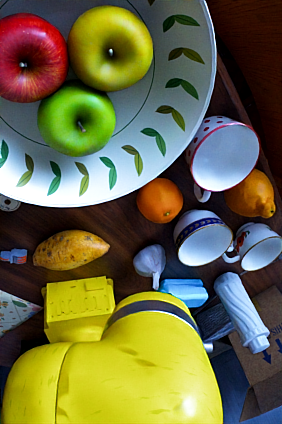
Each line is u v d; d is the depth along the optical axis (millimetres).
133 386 106
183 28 187
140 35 169
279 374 529
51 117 193
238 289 515
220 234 405
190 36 188
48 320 390
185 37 192
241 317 473
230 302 505
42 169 250
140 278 494
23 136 247
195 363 120
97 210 366
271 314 626
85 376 116
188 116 226
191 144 280
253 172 342
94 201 253
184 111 228
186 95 222
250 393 570
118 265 454
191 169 281
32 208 339
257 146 285
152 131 252
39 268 416
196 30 180
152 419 95
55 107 190
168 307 183
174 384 105
